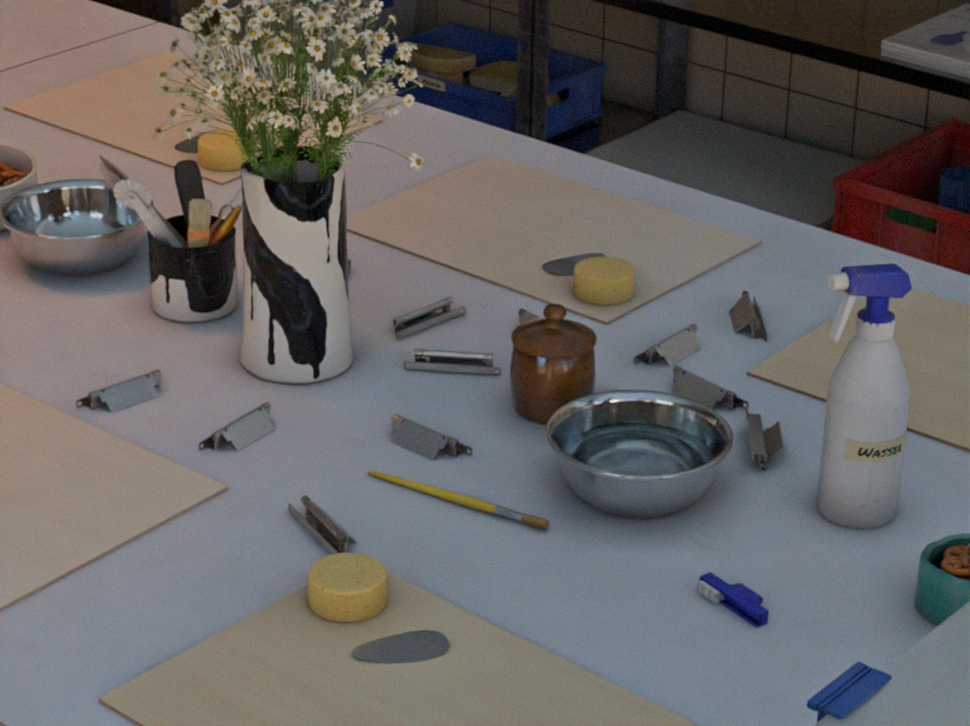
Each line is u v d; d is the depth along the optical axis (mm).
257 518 2065
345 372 2327
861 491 2043
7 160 2738
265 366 2300
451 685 1828
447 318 2438
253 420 2203
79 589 1955
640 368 2345
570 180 2787
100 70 3132
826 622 1925
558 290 2502
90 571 1981
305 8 2152
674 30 4614
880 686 1452
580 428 2148
